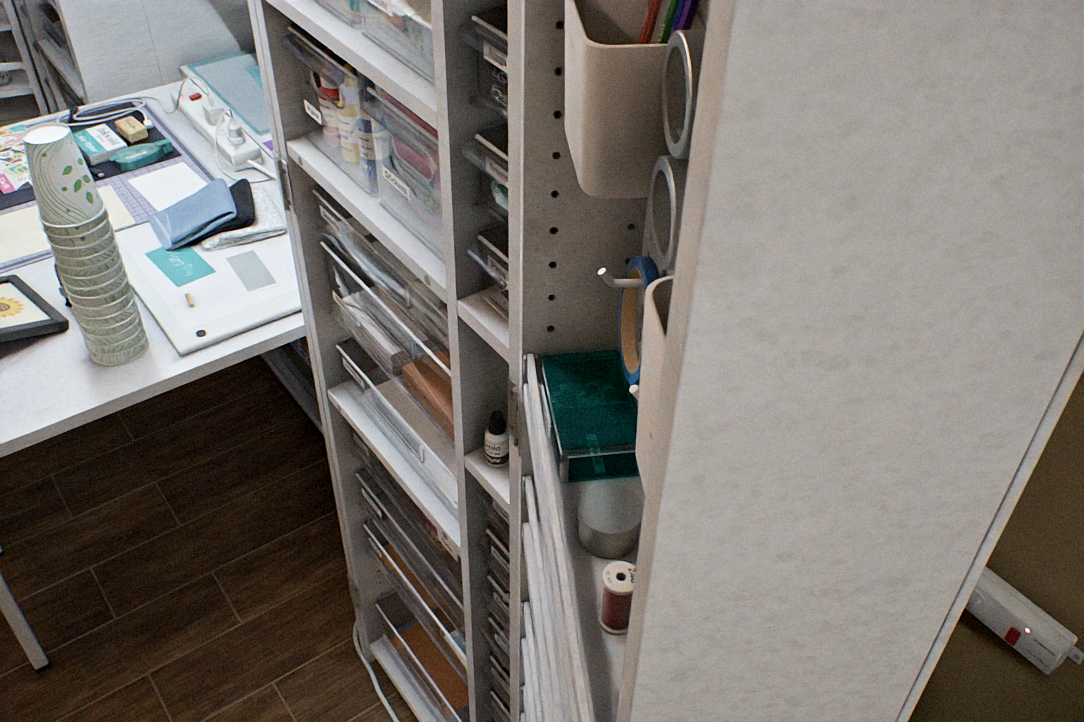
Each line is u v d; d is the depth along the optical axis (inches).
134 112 75.59
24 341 55.76
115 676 73.52
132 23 77.99
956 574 13.75
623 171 23.41
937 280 10.23
